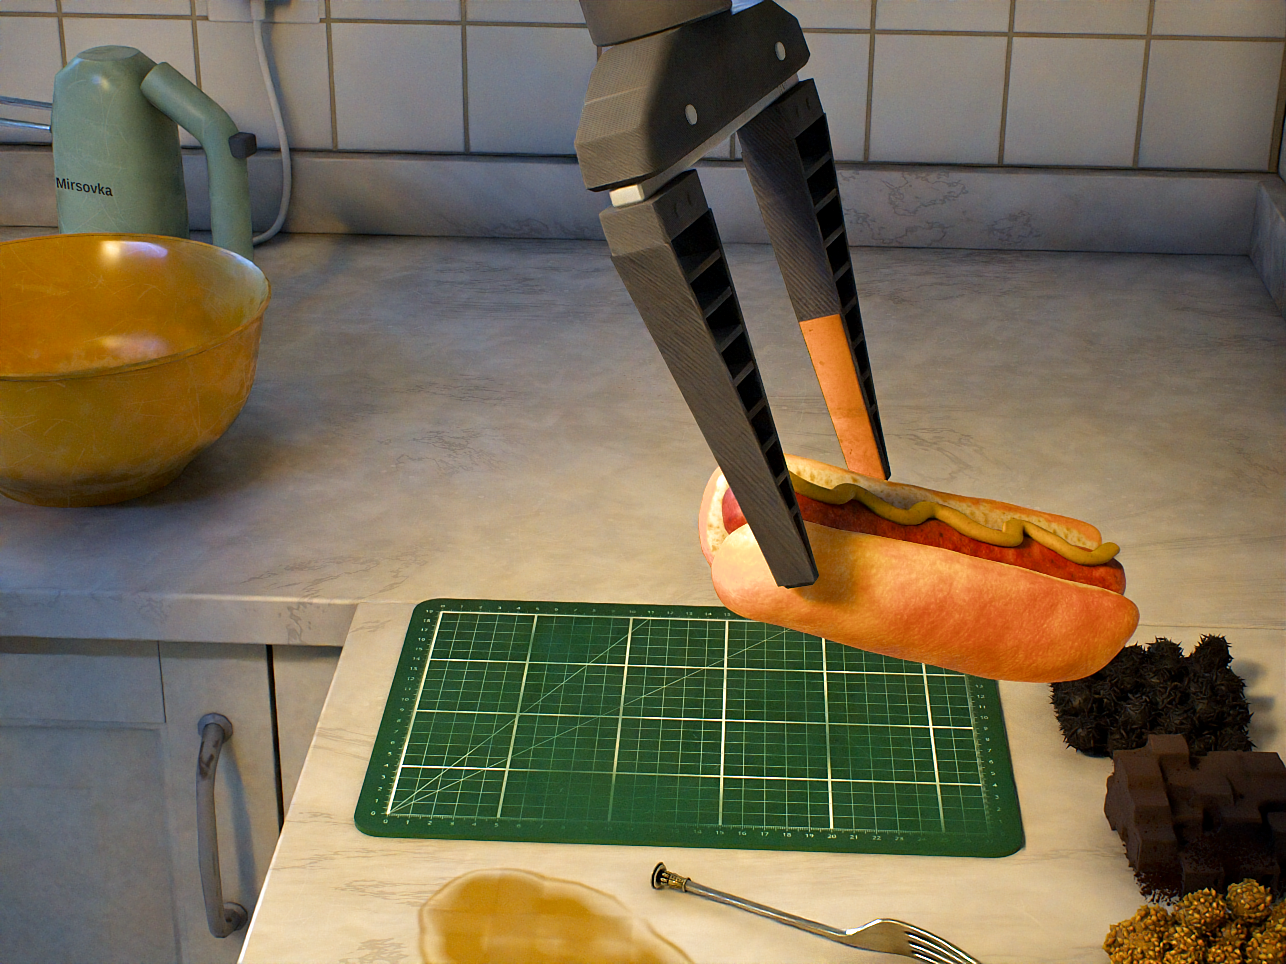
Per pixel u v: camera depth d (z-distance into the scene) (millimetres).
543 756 1087
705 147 674
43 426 1256
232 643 1271
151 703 1290
